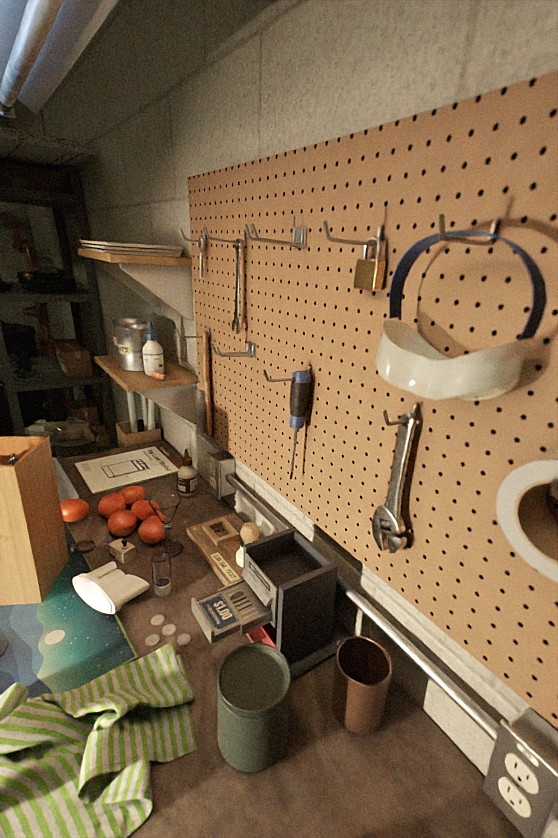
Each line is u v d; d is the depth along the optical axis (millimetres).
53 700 653
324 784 596
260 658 637
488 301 460
